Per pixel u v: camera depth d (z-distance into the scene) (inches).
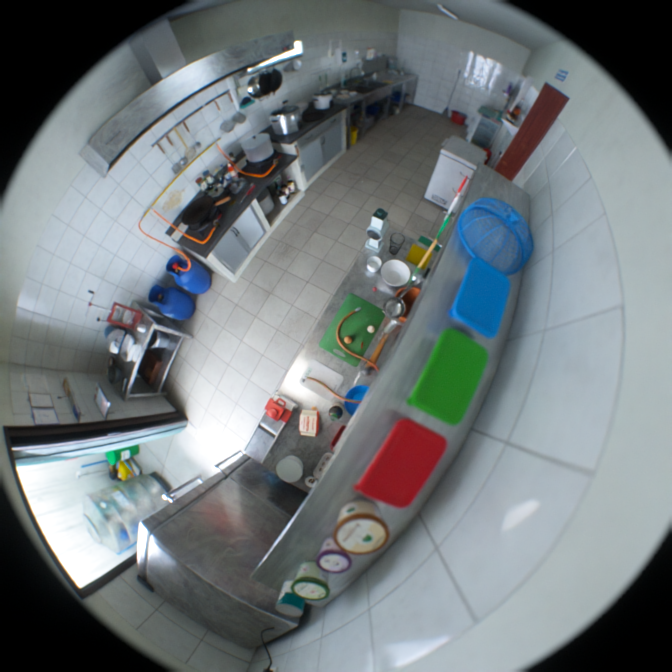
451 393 15.01
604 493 3.14
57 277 23.15
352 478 16.67
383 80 78.93
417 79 89.58
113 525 28.13
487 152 65.79
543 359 12.27
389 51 64.16
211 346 83.73
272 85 44.56
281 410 40.59
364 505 15.08
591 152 6.70
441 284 19.39
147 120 16.00
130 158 28.10
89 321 41.78
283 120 56.23
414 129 108.58
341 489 16.49
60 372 30.59
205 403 79.71
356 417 18.30
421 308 19.02
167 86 12.47
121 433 40.86
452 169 68.91
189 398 80.04
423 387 15.02
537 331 14.30
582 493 4.35
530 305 16.58
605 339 6.76
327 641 7.25
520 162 45.02
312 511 16.10
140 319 57.45
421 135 106.98
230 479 35.34
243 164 69.17
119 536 27.44
